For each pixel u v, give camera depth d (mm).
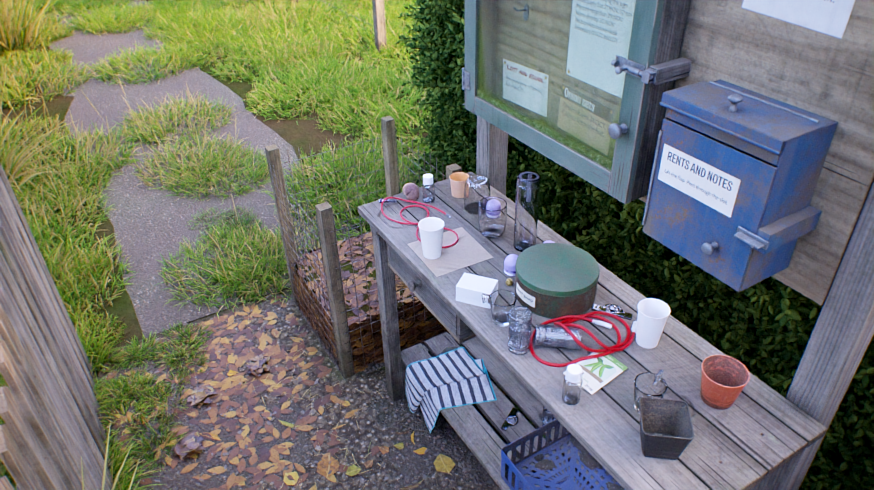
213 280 2987
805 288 1204
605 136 1549
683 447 1163
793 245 1188
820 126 1028
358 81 4941
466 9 1728
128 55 5533
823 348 1209
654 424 1243
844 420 1628
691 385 1351
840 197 1091
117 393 2444
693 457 1202
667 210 1252
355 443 2245
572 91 1602
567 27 1548
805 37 1059
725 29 1183
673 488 1148
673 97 1142
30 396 1348
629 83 1303
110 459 2159
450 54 2885
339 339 2381
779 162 1017
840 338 1172
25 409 1310
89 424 1988
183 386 2461
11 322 1479
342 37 6046
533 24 1655
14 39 6020
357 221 3367
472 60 1780
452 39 2726
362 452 2212
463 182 1984
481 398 2150
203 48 5744
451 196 2025
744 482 1154
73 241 3266
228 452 2222
